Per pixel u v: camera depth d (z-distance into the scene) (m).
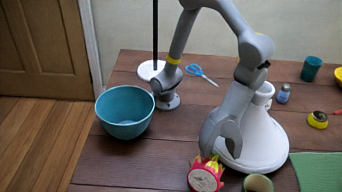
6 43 1.869
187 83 1.180
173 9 1.668
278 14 1.663
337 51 1.803
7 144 1.808
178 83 1.066
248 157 0.835
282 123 1.032
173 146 0.922
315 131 1.010
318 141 0.975
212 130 0.737
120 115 0.984
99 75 1.966
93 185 0.802
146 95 0.948
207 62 1.309
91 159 0.866
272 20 1.688
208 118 0.793
